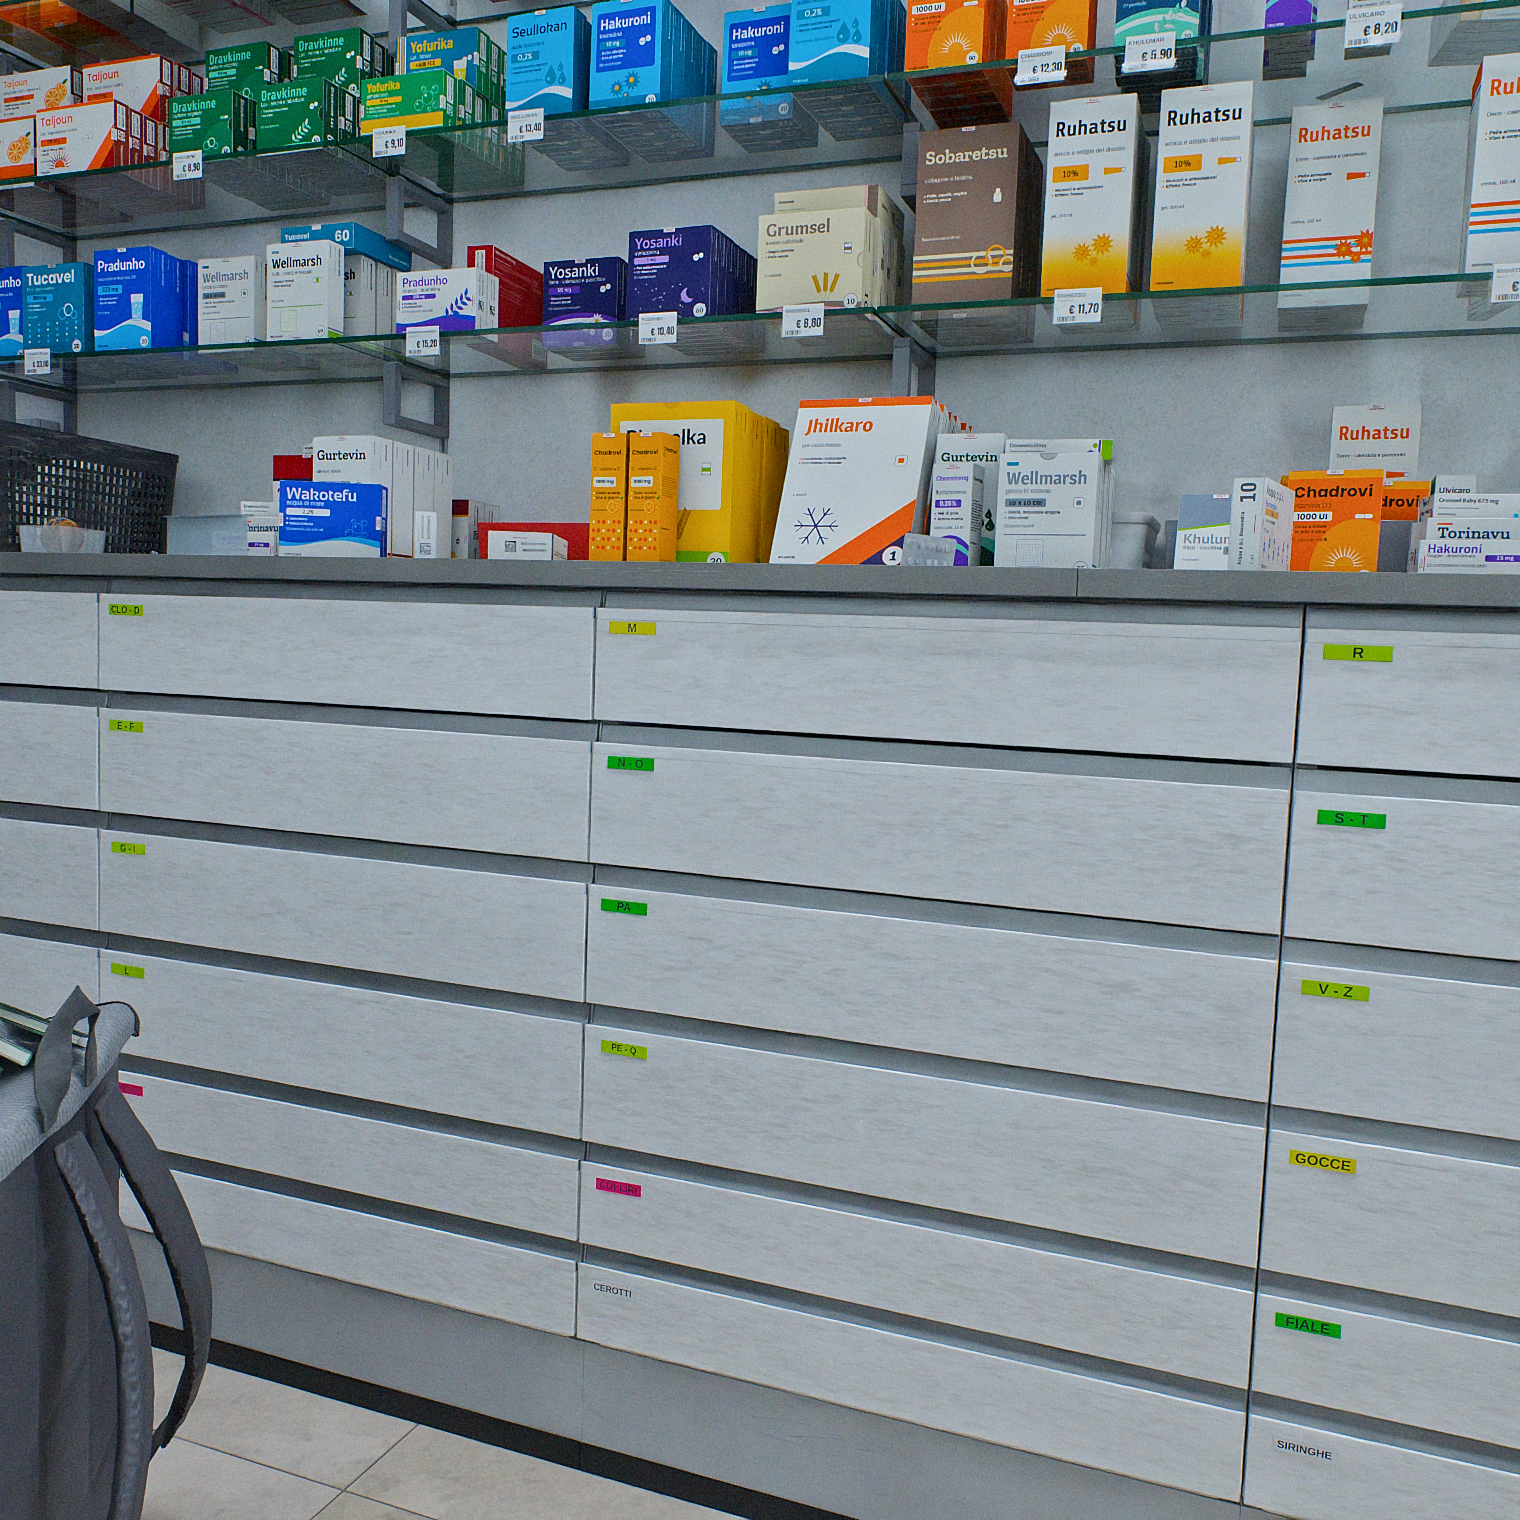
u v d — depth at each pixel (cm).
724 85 154.4
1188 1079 111.1
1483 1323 105.6
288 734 142.4
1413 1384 106.4
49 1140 96.2
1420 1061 104.7
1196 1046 110.7
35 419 209.4
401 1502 131.1
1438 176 142.1
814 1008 122.7
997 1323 118.3
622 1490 134.3
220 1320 153.7
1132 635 110.5
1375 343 145.3
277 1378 150.8
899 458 140.5
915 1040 119.4
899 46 150.1
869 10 140.3
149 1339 95.6
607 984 130.3
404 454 163.0
